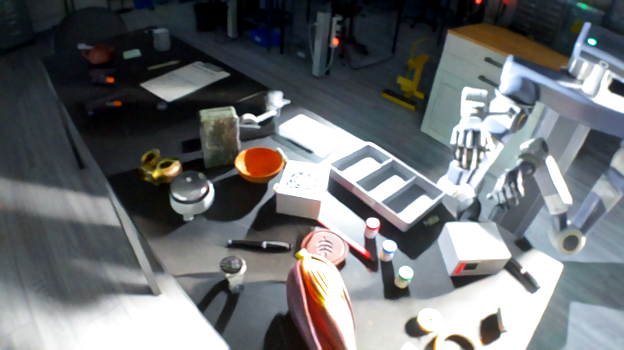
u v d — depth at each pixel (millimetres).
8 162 1924
